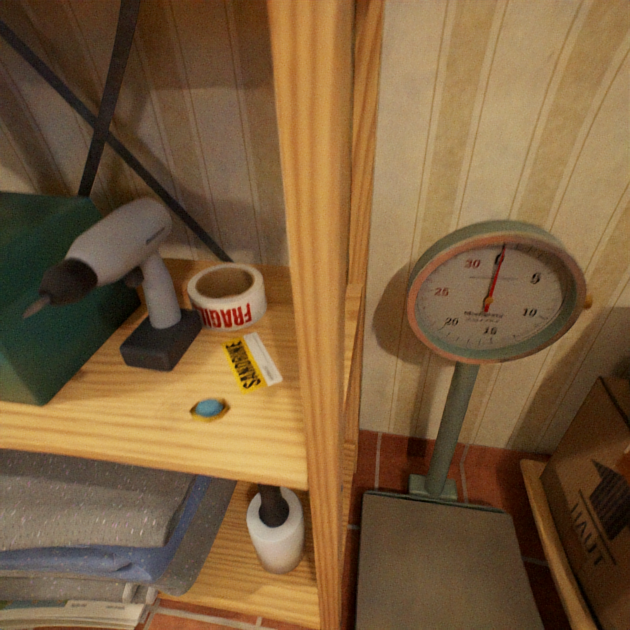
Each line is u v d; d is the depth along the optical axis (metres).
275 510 0.602
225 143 0.605
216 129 0.594
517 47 0.478
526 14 0.462
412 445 0.969
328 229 0.204
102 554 0.586
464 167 0.567
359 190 0.534
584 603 0.659
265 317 0.563
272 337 0.528
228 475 0.386
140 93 0.583
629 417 0.562
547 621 0.747
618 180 0.546
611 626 0.614
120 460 0.405
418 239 0.645
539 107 0.509
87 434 0.417
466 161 0.562
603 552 0.606
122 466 0.608
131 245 0.393
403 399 0.887
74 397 0.458
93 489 0.580
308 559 0.696
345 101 0.186
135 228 0.402
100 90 0.591
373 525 0.798
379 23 0.423
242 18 0.506
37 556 0.596
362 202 0.543
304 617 0.633
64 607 0.763
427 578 0.724
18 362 0.411
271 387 0.458
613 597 0.599
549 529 0.734
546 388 0.794
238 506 0.773
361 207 0.548
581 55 0.476
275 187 0.633
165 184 0.664
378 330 0.777
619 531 0.572
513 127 0.527
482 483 0.938
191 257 0.747
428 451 0.972
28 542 0.531
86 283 0.353
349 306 0.578
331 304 0.234
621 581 0.579
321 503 0.384
